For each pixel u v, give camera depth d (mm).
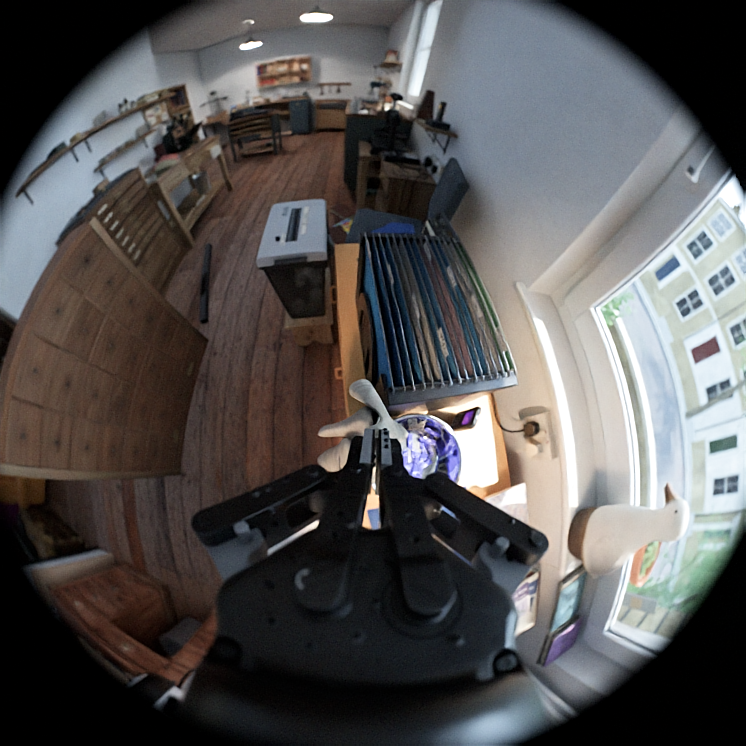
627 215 237
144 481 829
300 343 1264
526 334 626
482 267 839
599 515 274
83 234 234
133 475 557
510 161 501
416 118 821
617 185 190
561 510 406
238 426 1082
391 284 409
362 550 52
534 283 566
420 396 346
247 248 1553
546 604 294
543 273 517
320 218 699
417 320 386
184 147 1052
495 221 691
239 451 1034
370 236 461
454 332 384
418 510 63
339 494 69
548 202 420
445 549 52
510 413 710
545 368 520
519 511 459
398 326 393
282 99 2196
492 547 51
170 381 893
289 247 628
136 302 598
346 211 1789
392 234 469
